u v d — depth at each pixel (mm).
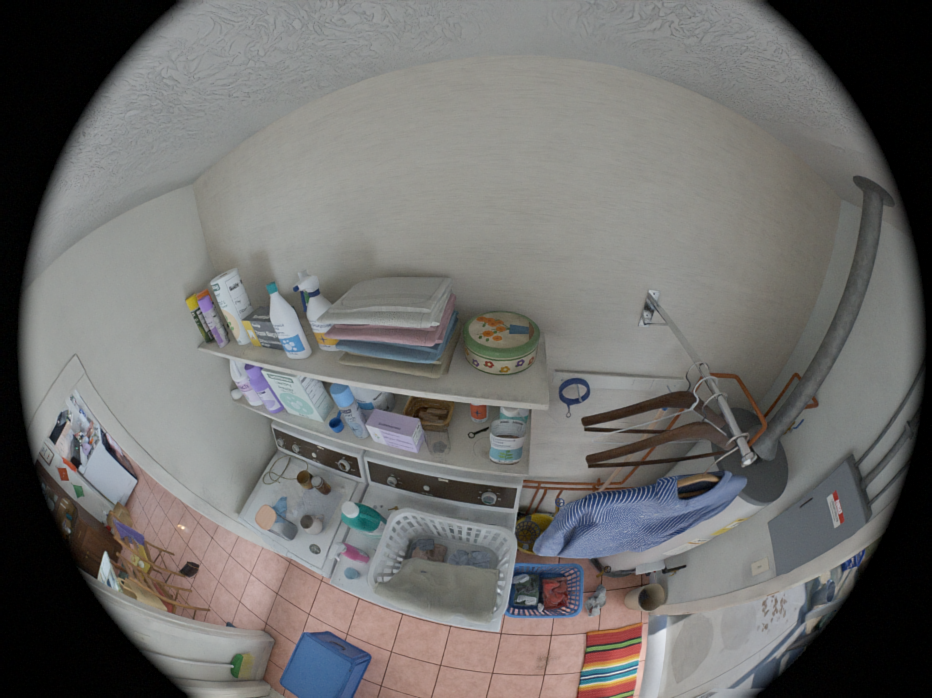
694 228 464
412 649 855
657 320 642
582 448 1065
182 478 592
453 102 417
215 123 255
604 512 407
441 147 490
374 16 146
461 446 831
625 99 332
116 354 329
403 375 615
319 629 847
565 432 1010
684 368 714
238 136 408
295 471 1139
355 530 848
